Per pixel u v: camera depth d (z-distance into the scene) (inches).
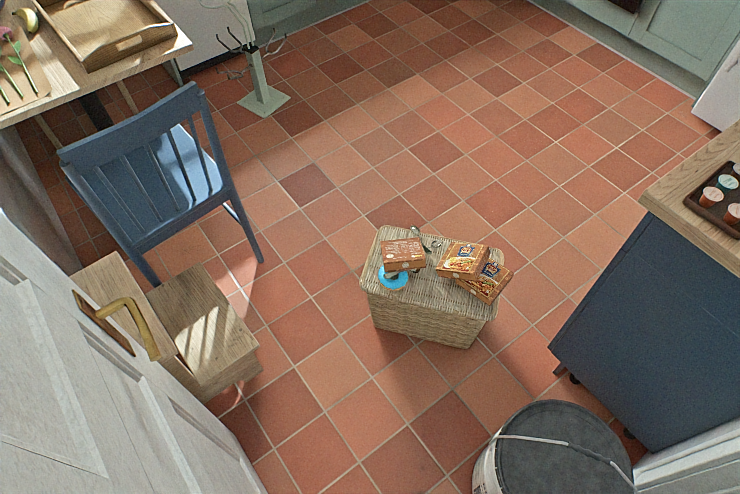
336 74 104.58
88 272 55.09
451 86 101.86
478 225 82.17
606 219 82.46
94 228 83.03
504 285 59.79
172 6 89.69
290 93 101.41
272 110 98.30
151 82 104.08
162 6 88.63
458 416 65.03
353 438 63.69
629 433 62.98
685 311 43.15
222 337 61.13
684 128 94.11
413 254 60.52
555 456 47.52
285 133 94.94
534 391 66.70
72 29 63.88
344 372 68.57
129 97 92.96
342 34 112.49
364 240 80.83
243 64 106.96
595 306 52.98
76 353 22.39
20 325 19.19
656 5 92.84
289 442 63.54
